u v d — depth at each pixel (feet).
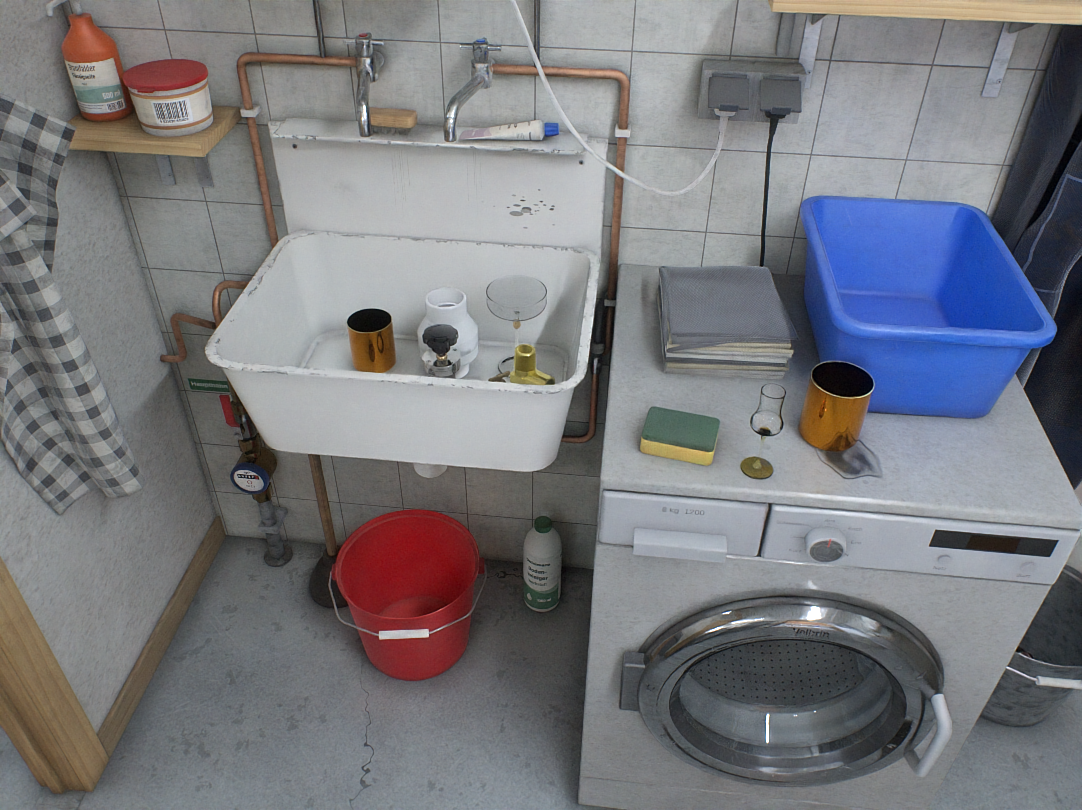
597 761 5.144
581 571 6.988
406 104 4.861
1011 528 3.684
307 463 6.638
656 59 4.568
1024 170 4.523
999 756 5.812
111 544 5.629
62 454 4.918
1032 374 5.360
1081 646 5.965
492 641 6.469
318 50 4.733
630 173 4.961
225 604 6.704
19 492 4.709
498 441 4.525
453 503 6.726
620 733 4.942
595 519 6.663
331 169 5.105
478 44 4.399
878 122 4.639
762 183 4.912
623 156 4.817
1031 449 3.939
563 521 6.714
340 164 5.080
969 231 4.601
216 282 5.725
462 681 6.208
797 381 4.307
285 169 5.137
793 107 4.290
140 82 4.475
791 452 3.907
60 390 4.549
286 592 6.798
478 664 6.316
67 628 5.231
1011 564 3.803
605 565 4.111
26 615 4.784
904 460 3.874
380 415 4.480
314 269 5.452
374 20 4.605
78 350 4.464
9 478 4.622
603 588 4.211
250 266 5.620
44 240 4.538
